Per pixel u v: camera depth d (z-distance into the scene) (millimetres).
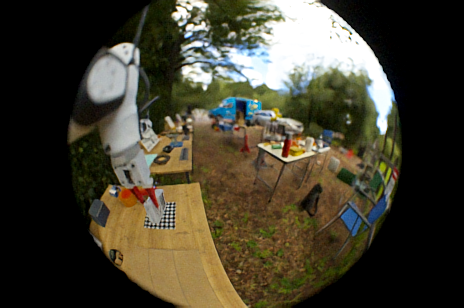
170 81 3813
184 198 433
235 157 2701
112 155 89
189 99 29176
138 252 99
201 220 336
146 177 154
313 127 7072
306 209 1070
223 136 4713
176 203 393
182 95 29077
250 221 1020
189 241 237
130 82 77
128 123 97
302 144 1770
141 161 144
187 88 28472
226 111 9863
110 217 136
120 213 200
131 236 143
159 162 653
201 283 90
